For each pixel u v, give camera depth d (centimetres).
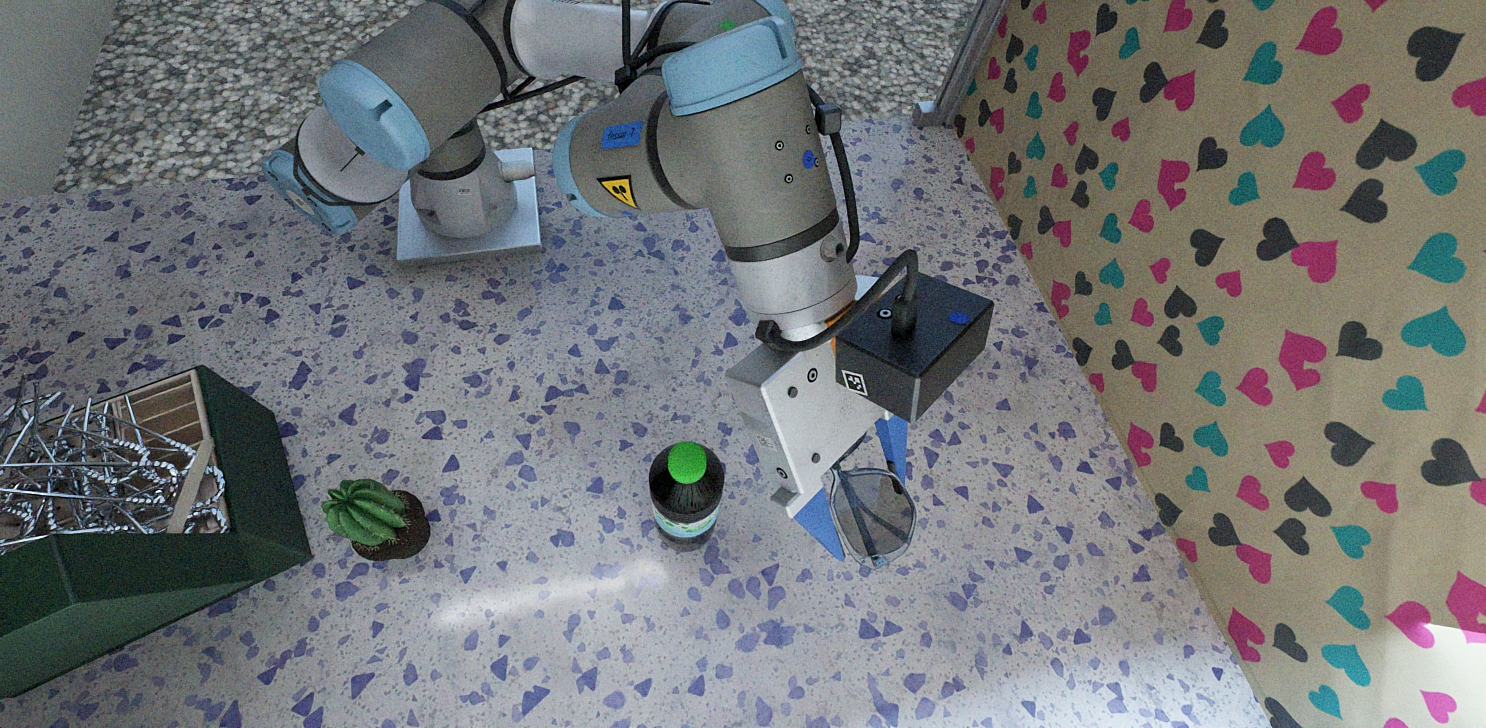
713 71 25.7
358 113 40.8
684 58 26.1
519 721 55.6
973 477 69.5
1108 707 59.4
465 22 43.4
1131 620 63.3
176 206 79.7
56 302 72.2
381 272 77.1
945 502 67.9
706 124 27.1
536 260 79.5
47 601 32.9
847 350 28.7
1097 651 61.7
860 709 57.9
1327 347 49.8
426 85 41.7
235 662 56.4
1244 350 56.5
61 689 54.6
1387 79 43.5
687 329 76.1
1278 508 55.7
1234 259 56.1
